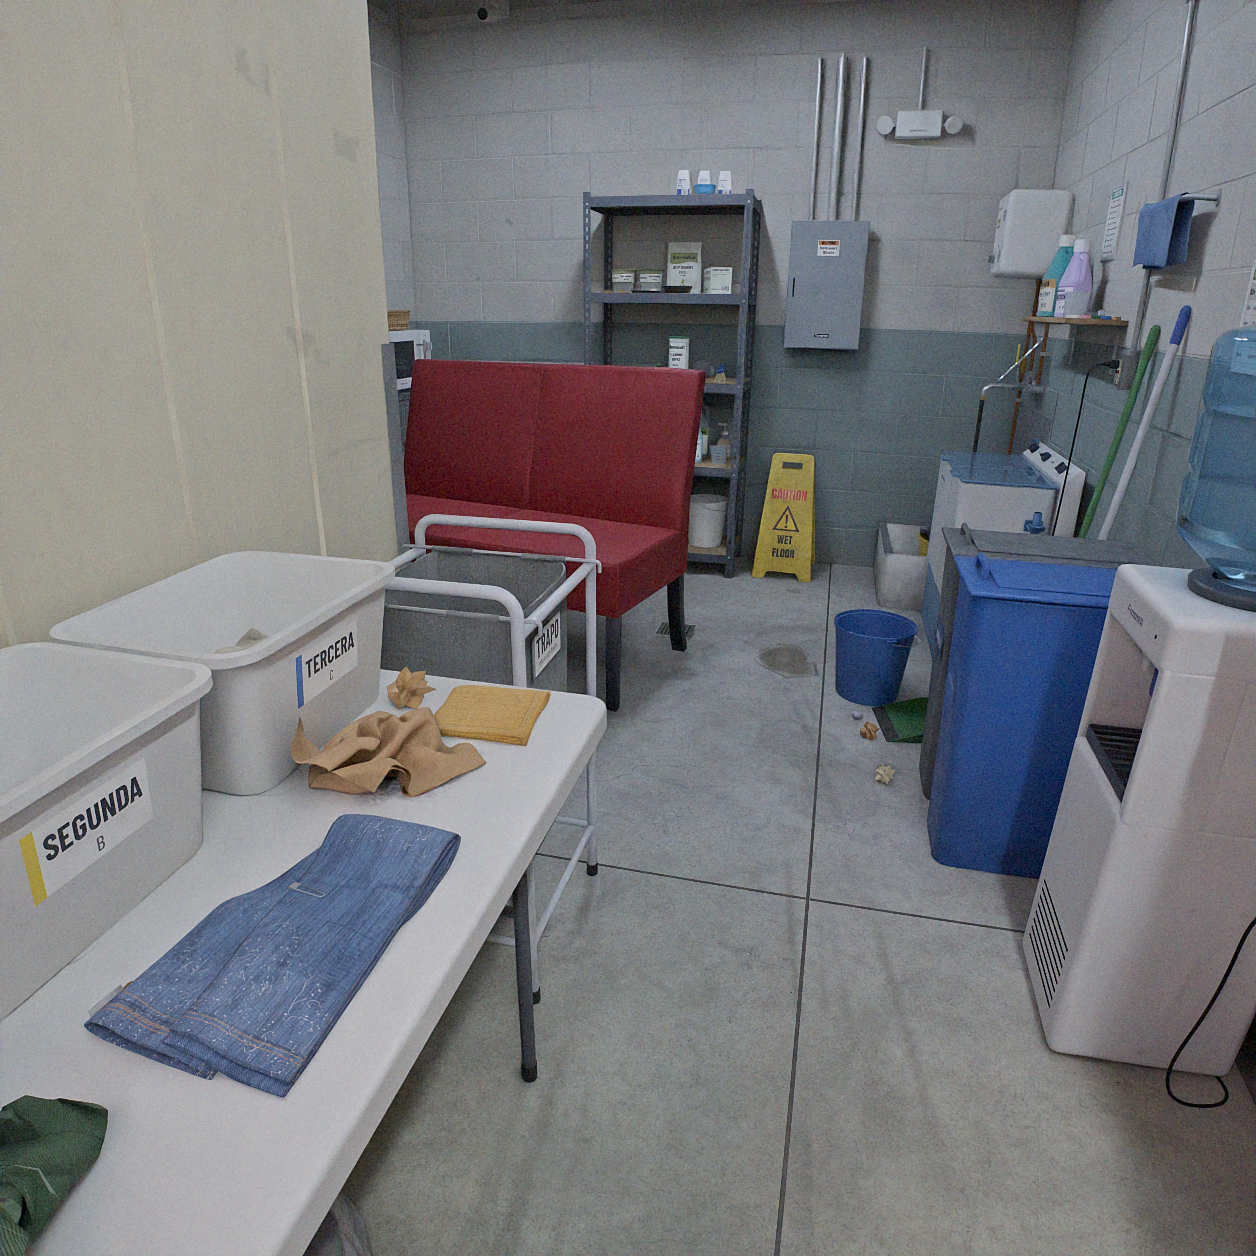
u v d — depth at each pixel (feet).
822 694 9.668
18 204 2.879
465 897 2.683
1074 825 4.920
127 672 2.836
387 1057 2.094
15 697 2.911
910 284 12.691
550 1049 4.982
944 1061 4.892
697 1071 4.841
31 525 3.113
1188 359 6.623
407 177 13.999
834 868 6.658
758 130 12.425
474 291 14.440
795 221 12.457
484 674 4.651
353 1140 1.916
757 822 7.259
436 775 3.308
